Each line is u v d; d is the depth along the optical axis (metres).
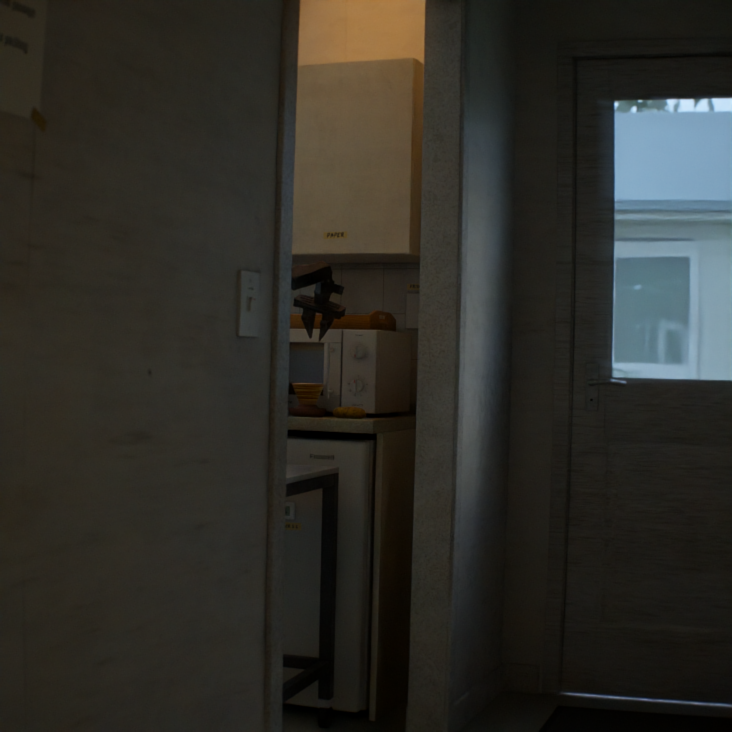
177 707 1.932
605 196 3.877
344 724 3.539
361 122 3.836
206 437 2.018
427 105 3.391
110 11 1.697
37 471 1.572
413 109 3.789
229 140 2.067
